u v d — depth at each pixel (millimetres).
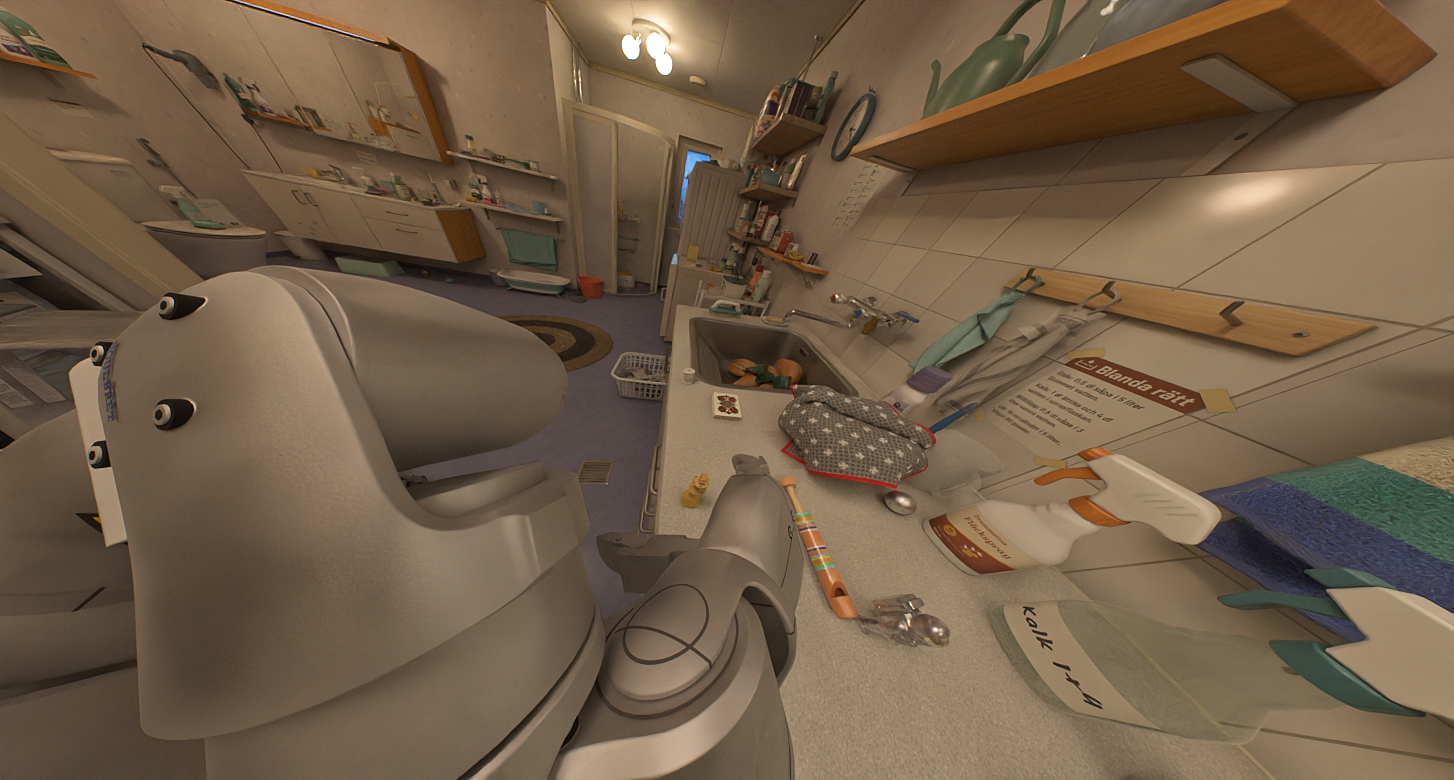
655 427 1550
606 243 2963
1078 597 363
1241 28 231
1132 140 396
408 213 2177
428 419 61
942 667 270
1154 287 353
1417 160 235
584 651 65
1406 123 244
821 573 309
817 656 258
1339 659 166
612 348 2235
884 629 249
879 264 837
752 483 166
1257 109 303
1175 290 338
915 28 867
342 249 2721
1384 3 260
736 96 2484
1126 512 249
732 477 184
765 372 1009
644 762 53
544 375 90
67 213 676
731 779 55
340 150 2177
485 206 2341
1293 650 177
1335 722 231
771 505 148
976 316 502
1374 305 241
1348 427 243
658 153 2982
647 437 1472
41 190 643
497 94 2007
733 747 57
